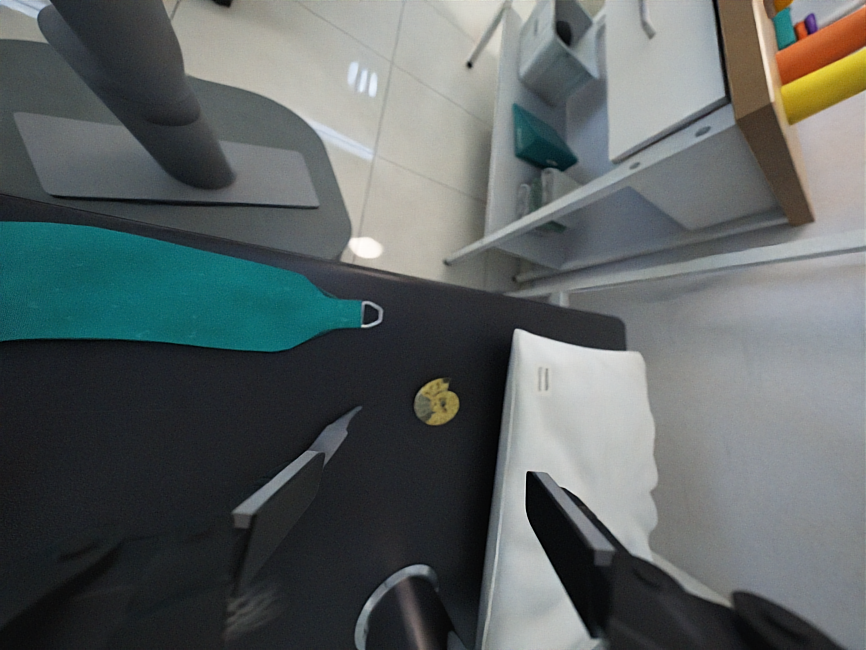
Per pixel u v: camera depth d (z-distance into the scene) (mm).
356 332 247
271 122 462
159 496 169
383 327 261
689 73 350
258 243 430
